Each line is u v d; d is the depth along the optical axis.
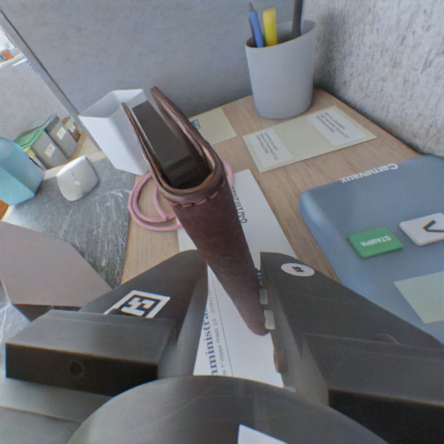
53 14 0.310
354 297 0.072
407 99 0.216
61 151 2.438
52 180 0.415
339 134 0.256
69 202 0.345
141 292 0.078
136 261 0.230
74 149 2.581
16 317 0.229
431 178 0.156
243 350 0.149
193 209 0.054
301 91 0.285
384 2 0.207
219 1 0.318
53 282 0.162
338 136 0.255
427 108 0.199
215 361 0.150
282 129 0.297
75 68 0.357
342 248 0.145
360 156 0.228
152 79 0.380
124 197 0.308
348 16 0.255
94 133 0.312
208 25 0.336
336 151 0.243
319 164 0.238
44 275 0.165
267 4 0.326
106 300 0.074
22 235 0.214
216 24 0.336
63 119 2.667
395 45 0.210
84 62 0.353
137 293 0.077
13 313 0.234
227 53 0.365
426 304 0.113
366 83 0.260
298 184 0.229
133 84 0.383
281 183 0.237
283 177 0.242
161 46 0.349
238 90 0.408
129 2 0.309
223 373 0.144
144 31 0.333
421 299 0.115
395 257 0.131
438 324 0.107
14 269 0.151
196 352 0.079
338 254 0.146
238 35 0.349
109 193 0.326
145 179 0.314
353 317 0.062
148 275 0.092
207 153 0.059
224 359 0.149
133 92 0.315
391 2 0.201
